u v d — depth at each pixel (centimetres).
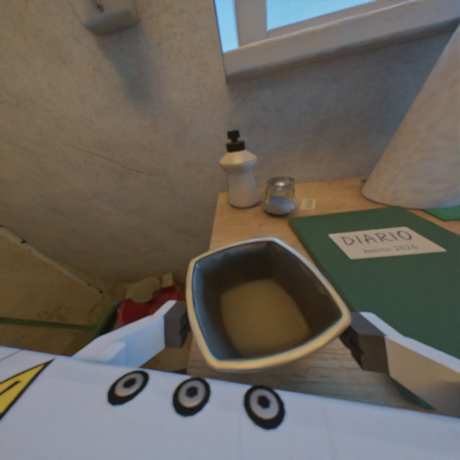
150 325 6.6
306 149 31.8
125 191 43.0
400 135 20.2
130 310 79.2
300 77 23.4
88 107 27.6
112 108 27.6
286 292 15.4
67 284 88.6
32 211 51.6
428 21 16.5
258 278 16.9
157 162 35.6
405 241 16.9
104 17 18.2
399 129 20.6
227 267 12.7
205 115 27.8
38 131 31.2
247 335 13.0
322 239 19.1
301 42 18.0
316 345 5.2
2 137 32.5
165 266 85.2
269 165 35.0
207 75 23.6
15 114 29.0
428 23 16.6
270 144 31.3
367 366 5.6
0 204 49.5
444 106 15.7
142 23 20.0
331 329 5.5
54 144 33.2
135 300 73.6
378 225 19.6
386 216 20.7
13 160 36.7
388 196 23.9
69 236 63.7
